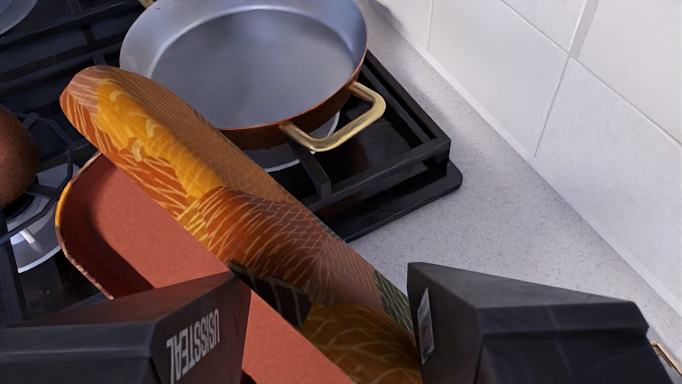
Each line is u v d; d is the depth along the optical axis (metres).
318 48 0.457
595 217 0.406
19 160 0.369
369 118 0.362
